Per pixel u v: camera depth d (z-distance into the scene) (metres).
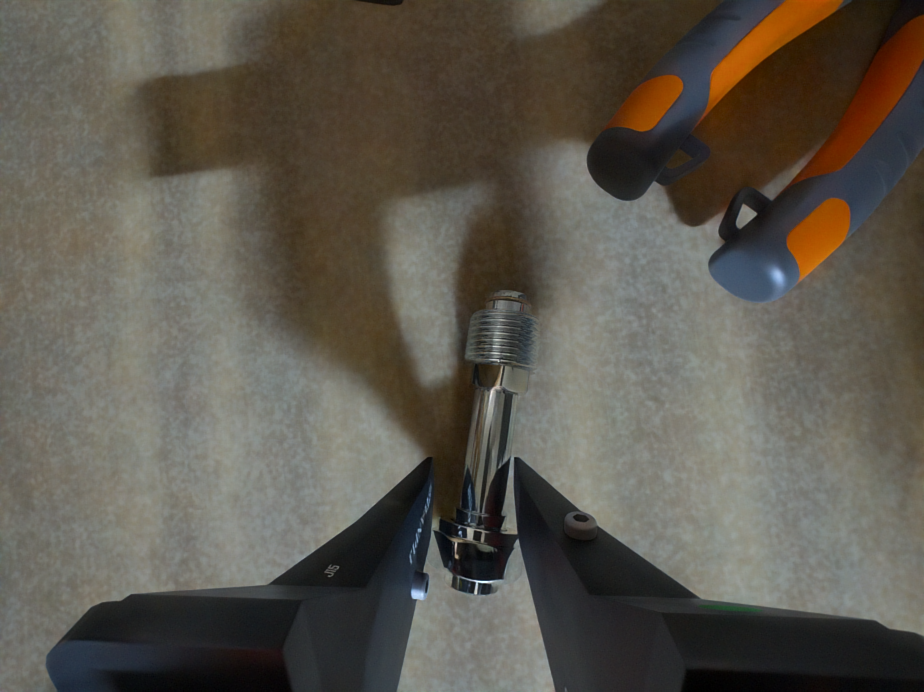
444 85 0.142
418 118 0.142
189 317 0.141
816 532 0.123
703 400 0.129
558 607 0.082
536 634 0.126
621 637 0.056
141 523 0.136
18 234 0.148
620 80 0.138
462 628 0.128
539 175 0.138
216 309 0.141
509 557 0.107
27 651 0.135
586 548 0.078
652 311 0.132
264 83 0.146
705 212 0.133
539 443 0.131
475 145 0.140
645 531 0.126
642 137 0.106
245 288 0.141
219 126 0.146
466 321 0.135
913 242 0.128
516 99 0.140
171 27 0.150
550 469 0.130
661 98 0.108
